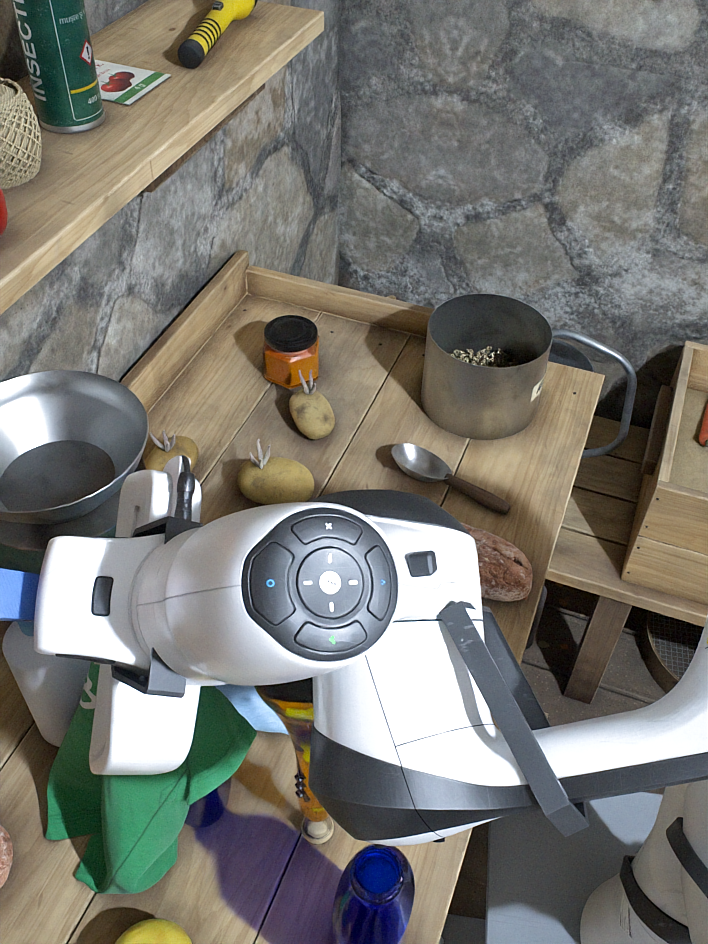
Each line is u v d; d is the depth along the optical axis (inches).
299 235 66.01
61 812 32.70
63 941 30.19
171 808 29.17
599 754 16.60
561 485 45.67
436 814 17.02
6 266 25.03
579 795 16.64
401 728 17.31
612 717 17.35
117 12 38.82
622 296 68.79
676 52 56.12
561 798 16.65
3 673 37.37
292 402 47.62
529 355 49.91
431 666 17.63
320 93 62.53
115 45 36.51
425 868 32.11
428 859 32.34
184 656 17.75
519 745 16.98
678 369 66.28
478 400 45.95
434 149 66.21
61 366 41.93
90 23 37.14
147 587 18.46
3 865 30.90
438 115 64.42
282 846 32.56
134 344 47.94
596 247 66.82
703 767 16.04
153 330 49.49
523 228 67.99
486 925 37.16
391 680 17.51
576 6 56.35
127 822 28.91
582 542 66.17
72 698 32.86
